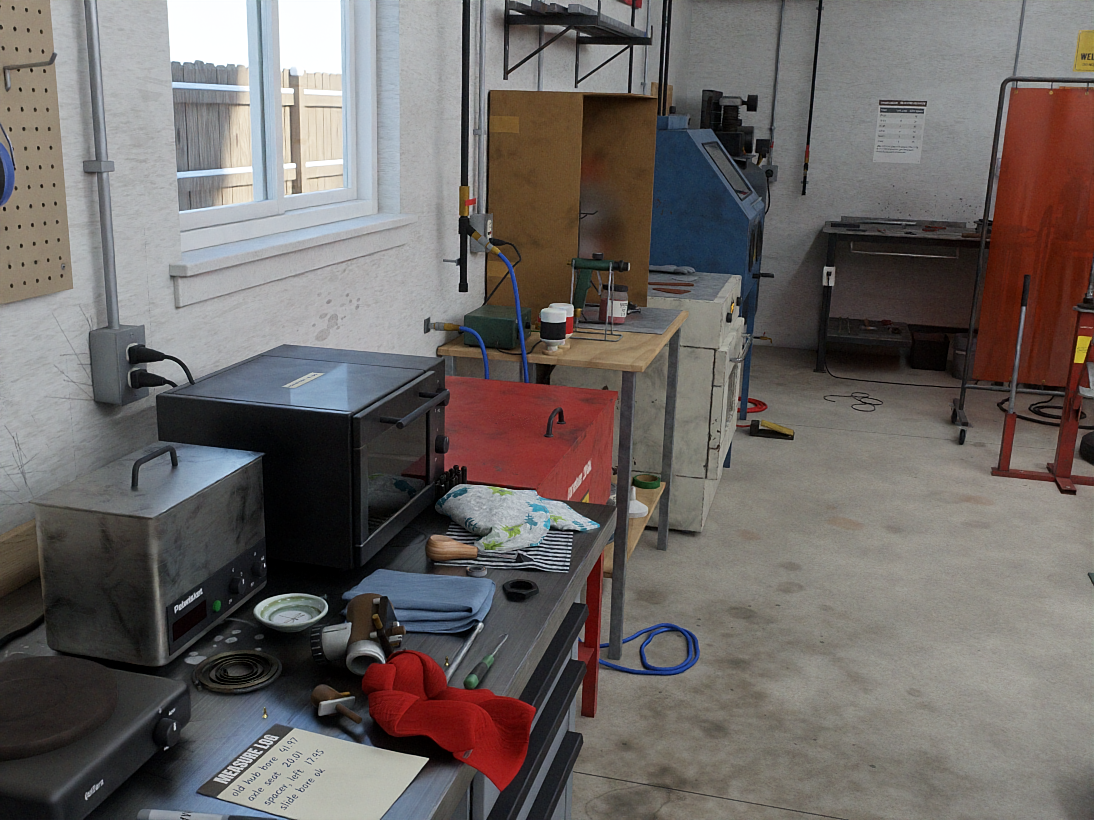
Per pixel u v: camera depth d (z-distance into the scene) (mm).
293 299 2337
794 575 3969
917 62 7245
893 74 7299
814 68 7334
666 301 4106
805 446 5532
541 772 1817
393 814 1093
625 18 5394
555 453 2274
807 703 3104
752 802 2649
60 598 1351
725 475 5049
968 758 2859
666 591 3804
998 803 2674
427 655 1317
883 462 5312
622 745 2871
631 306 3840
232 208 2205
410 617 1487
